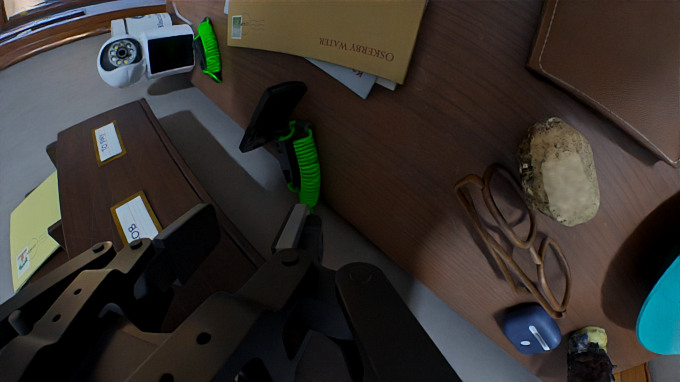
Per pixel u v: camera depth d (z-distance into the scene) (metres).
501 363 0.186
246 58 0.206
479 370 0.175
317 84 0.173
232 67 0.227
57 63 0.243
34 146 0.129
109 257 0.050
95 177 0.114
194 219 0.082
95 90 0.241
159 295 0.059
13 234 0.070
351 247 0.235
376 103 0.152
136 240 0.056
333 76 0.154
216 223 0.100
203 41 0.208
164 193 0.135
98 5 0.902
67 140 0.116
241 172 0.249
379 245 0.221
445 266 0.182
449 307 0.222
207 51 0.222
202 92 0.302
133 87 0.282
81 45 0.334
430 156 0.147
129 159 0.138
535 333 0.123
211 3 0.193
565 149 0.063
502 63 0.091
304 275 0.050
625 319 0.078
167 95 0.297
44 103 0.169
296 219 0.080
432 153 0.145
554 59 0.063
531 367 0.162
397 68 0.122
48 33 0.383
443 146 0.138
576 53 0.054
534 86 0.085
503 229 0.099
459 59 0.104
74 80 0.234
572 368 0.091
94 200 0.105
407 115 0.143
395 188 0.178
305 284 0.051
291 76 0.184
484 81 0.102
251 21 0.165
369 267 0.053
